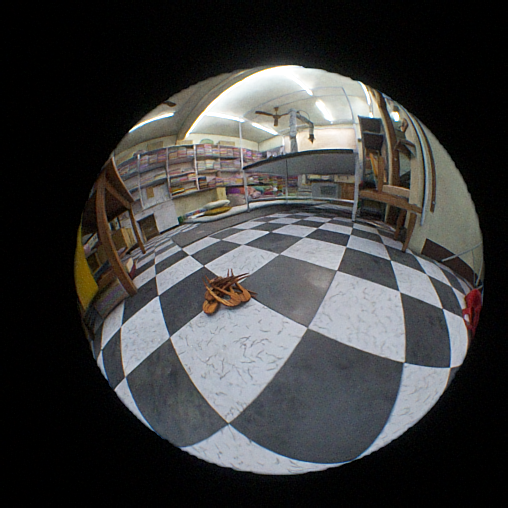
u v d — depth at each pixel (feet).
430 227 1.204
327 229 2.715
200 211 8.822
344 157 2.752
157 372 0.373
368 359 0.505
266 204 7.997
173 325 0.759
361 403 0.288
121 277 0.792
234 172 10.913
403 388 0.228
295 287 1.140
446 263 1.072
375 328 0.673
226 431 0.196
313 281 1.194
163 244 3.358
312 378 0.491
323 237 2.238
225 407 0.333
